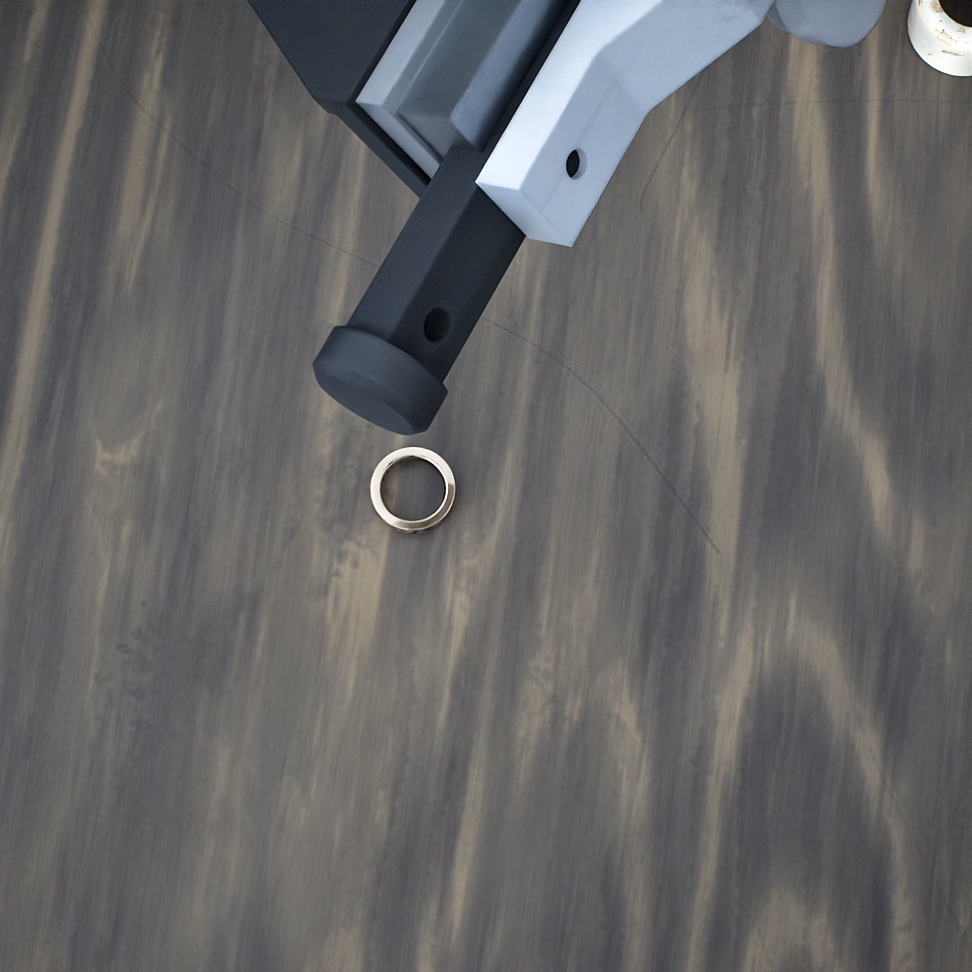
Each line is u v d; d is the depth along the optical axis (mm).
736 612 640
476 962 618
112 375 657
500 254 234
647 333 659
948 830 626
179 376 657
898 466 650
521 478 649
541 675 636
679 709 634
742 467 650
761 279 663
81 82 678
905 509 647
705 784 629
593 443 652
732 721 633
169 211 669
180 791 629
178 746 632
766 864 624
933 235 666
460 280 231
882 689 635
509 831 626
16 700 635
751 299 662
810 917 620
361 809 628
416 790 629
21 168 672
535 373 657
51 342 659
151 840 626
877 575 642
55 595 642
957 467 650
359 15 240
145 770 630
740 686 635
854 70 679
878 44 681
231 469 650
